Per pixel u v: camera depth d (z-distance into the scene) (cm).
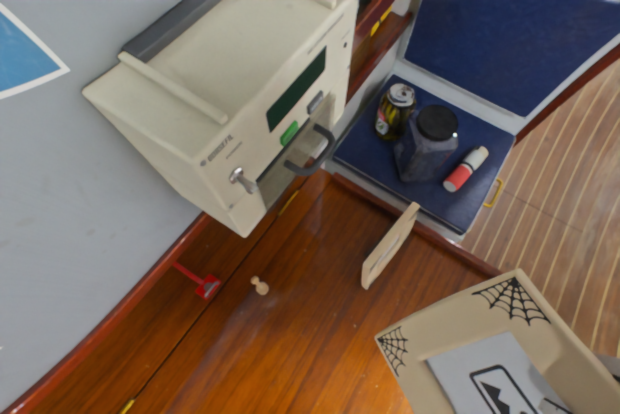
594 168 171.0
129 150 27.1
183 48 23.1
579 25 89.2
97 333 36.6
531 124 121.4
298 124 30.2
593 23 88.0
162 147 20.6
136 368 56.9
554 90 103.5
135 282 38.4
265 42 23.8
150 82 21.8
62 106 21.3
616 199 164.6
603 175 169.6
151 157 26.3
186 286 62.2
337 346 59.4
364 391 56.9
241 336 59.3
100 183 26.5
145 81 21.9
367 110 121.8
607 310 144.0
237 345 58.7
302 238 66.8
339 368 58.0
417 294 63.6
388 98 100.5
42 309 29.5
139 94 21.4
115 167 26.8
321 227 68.0
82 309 33.4
